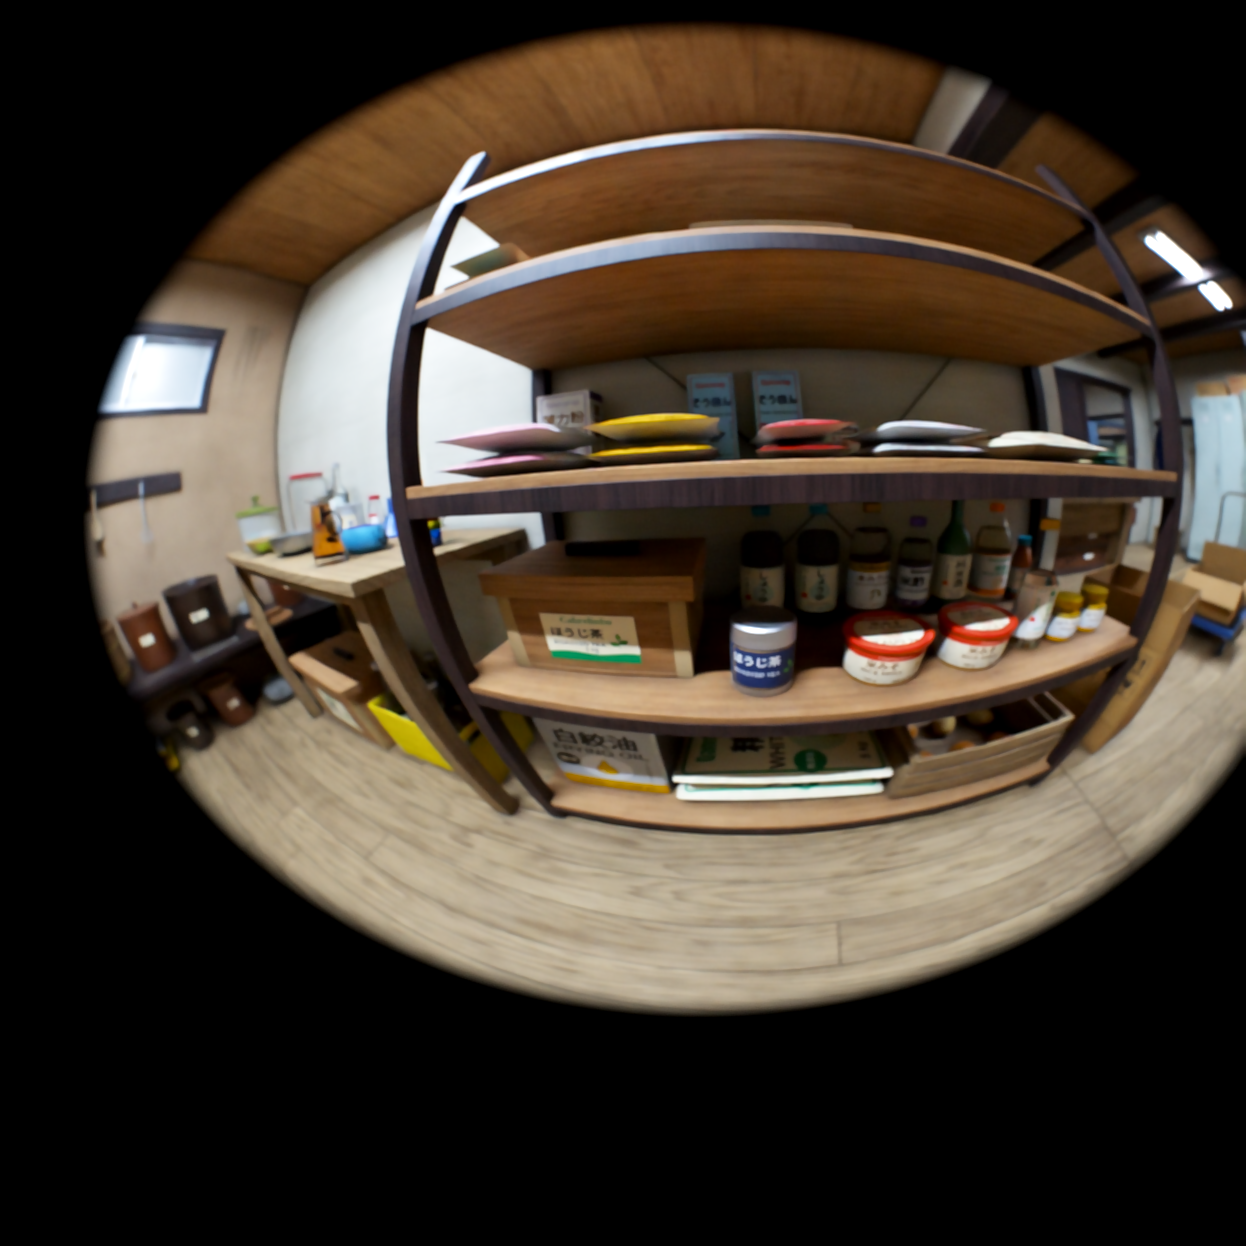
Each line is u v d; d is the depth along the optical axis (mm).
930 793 431
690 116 386
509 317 402
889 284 338
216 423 511
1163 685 398
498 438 376
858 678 413
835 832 440
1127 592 452
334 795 304
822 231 244
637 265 313
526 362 620
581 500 327
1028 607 388
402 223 628
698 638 563
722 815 475
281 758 310
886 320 464
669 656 458
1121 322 194
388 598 929
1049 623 398
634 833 476
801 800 499
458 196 252
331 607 948
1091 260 623
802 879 310
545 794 485
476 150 367
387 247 659
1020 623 398
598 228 461
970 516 682
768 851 409
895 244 235
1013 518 668
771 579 610
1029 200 180
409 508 356
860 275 326
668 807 502
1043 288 214
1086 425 1859
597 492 324
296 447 879
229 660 387
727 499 312
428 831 336
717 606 746
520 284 286
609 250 270
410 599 911
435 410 769
